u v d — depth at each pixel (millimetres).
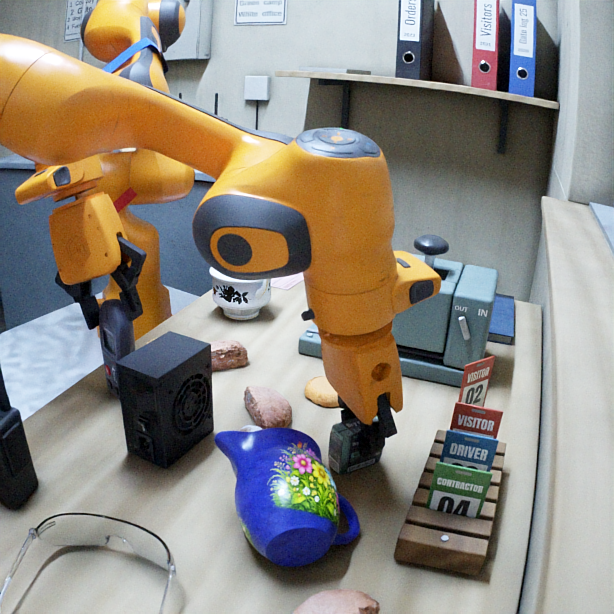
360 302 525
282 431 581
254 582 511
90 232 697
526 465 690
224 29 1903
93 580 486
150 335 986
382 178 478
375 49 1751
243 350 896
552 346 445
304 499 504
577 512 245
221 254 511
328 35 1787
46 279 2038
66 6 2085
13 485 548
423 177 1854
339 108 1871
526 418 792
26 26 2199
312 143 469
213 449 708
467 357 847
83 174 678
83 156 527
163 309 1235
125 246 714
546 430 717
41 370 1062
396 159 1865
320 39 1802
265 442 572
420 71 1464
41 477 619
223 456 696
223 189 501
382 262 519
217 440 580
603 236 758
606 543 221
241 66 1935
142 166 1080
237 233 492
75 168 668
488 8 1321
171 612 464
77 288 747
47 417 735
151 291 1188
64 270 727
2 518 541
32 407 941
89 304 761
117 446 695
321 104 1887
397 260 582
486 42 1362
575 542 225
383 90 1795
